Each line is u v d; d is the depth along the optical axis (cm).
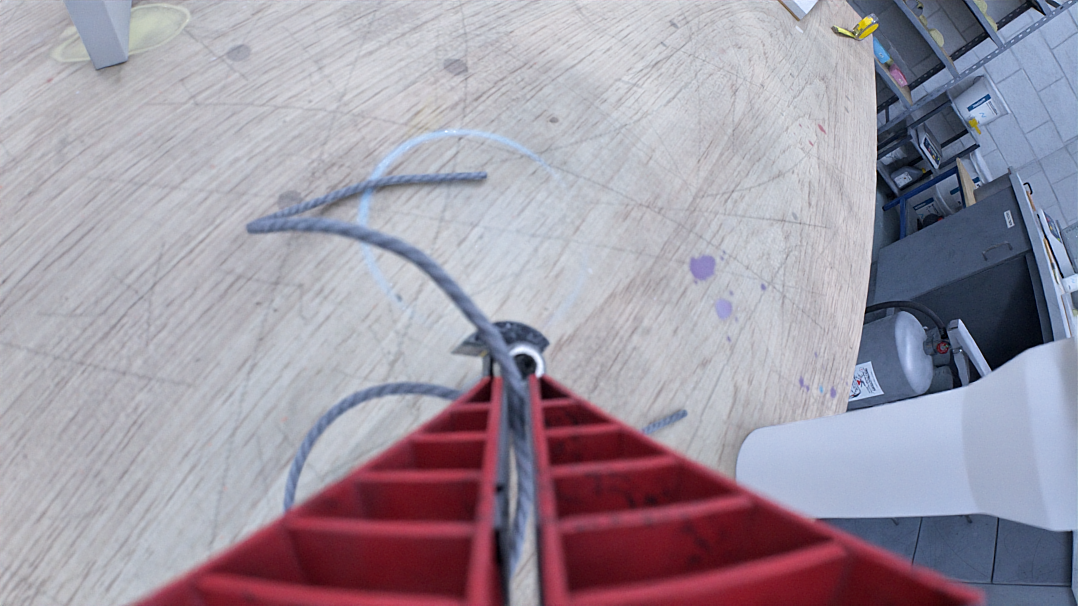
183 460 11.3
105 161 12.5
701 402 19.7
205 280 13.2
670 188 23.4
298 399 13.5
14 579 7.4
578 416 8.4
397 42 19.7
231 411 12.4
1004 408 8.9
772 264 25.1
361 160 17.0
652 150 23.9
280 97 16.4
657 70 27.1
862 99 46.3
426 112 18.9
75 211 11.6
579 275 19.2
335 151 16.7
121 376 11.1
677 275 21.5
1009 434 8.5
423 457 7.1
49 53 12.2
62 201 11.4
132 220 12.6
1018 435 8.2
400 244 8.8
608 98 23.9
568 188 20.6
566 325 18.2
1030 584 55.3
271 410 13.0
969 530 76.5
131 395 11.1
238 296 13.6
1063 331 78.4
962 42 174.0
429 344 15.9
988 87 164.3
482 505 5.2
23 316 9.9
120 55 13.3
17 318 9.7
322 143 16.5
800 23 46.3
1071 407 6.9
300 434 13.1
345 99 17.6
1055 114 157.7
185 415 11.7
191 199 13.7
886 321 86.4
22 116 11.2
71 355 10.4
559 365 17.6
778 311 23.9
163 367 11.8
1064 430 6.9
